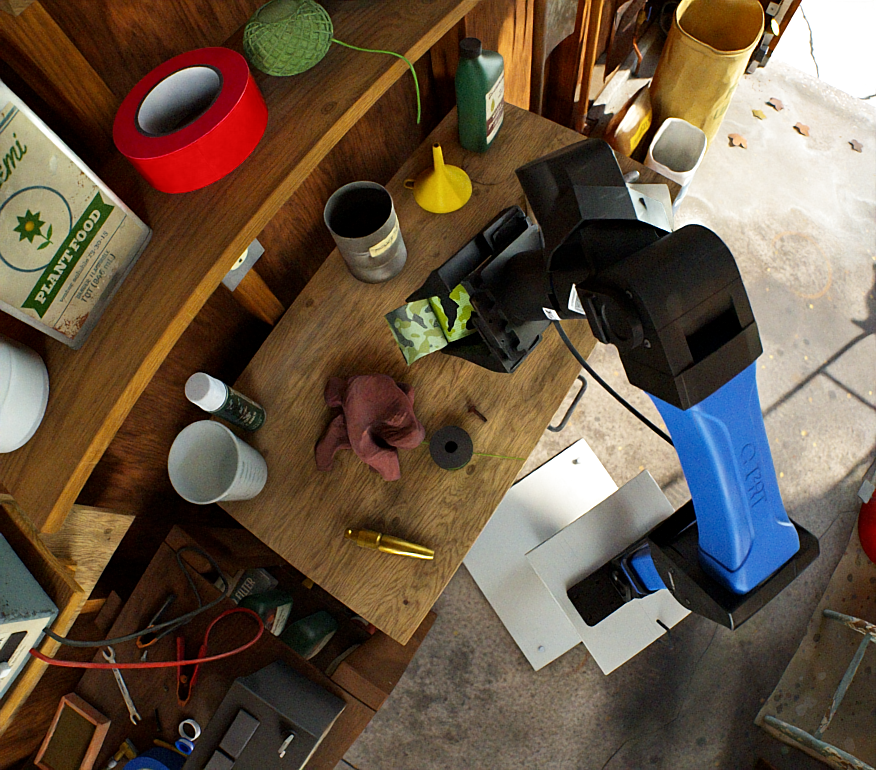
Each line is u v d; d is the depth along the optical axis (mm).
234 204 379
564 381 768
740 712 1262
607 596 730
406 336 475
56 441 338
